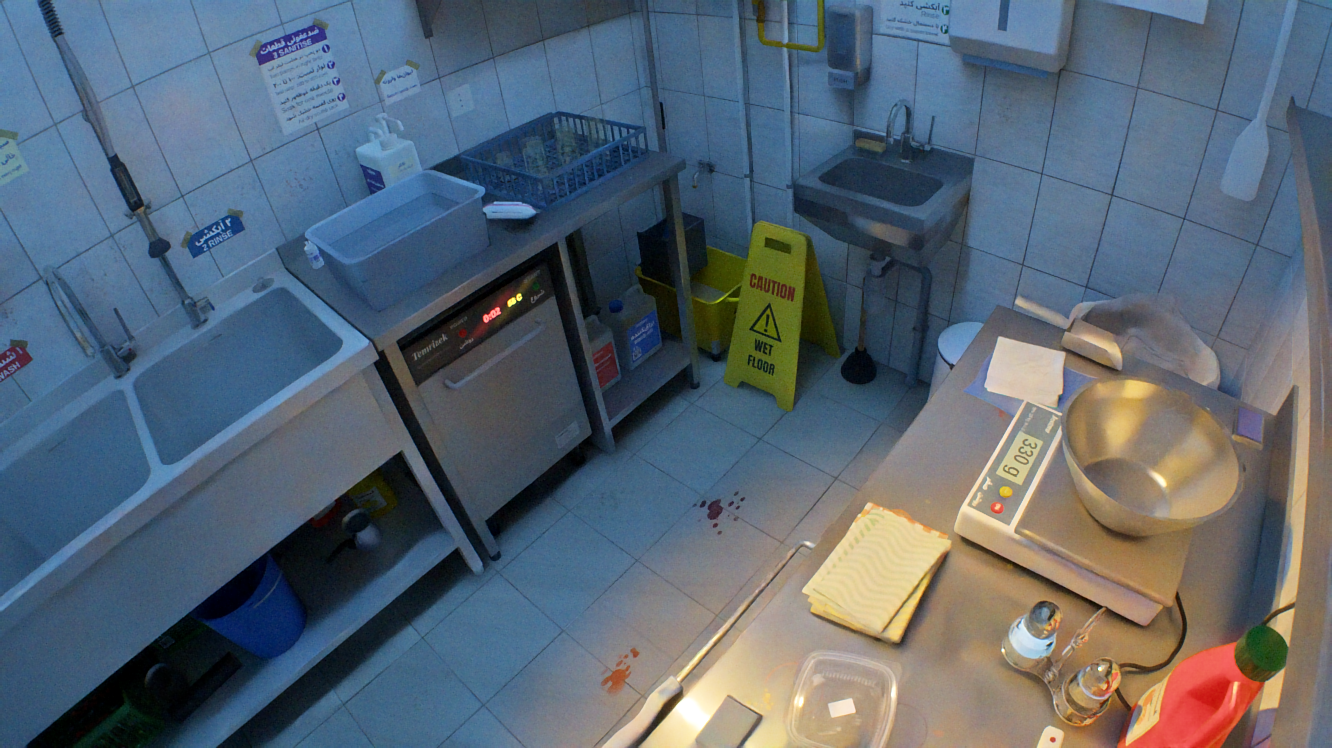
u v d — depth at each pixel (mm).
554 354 1851
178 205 1352
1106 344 1162
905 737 692
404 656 1690
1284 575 680
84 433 1248
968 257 1975
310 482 1315
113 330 1314
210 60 1277
